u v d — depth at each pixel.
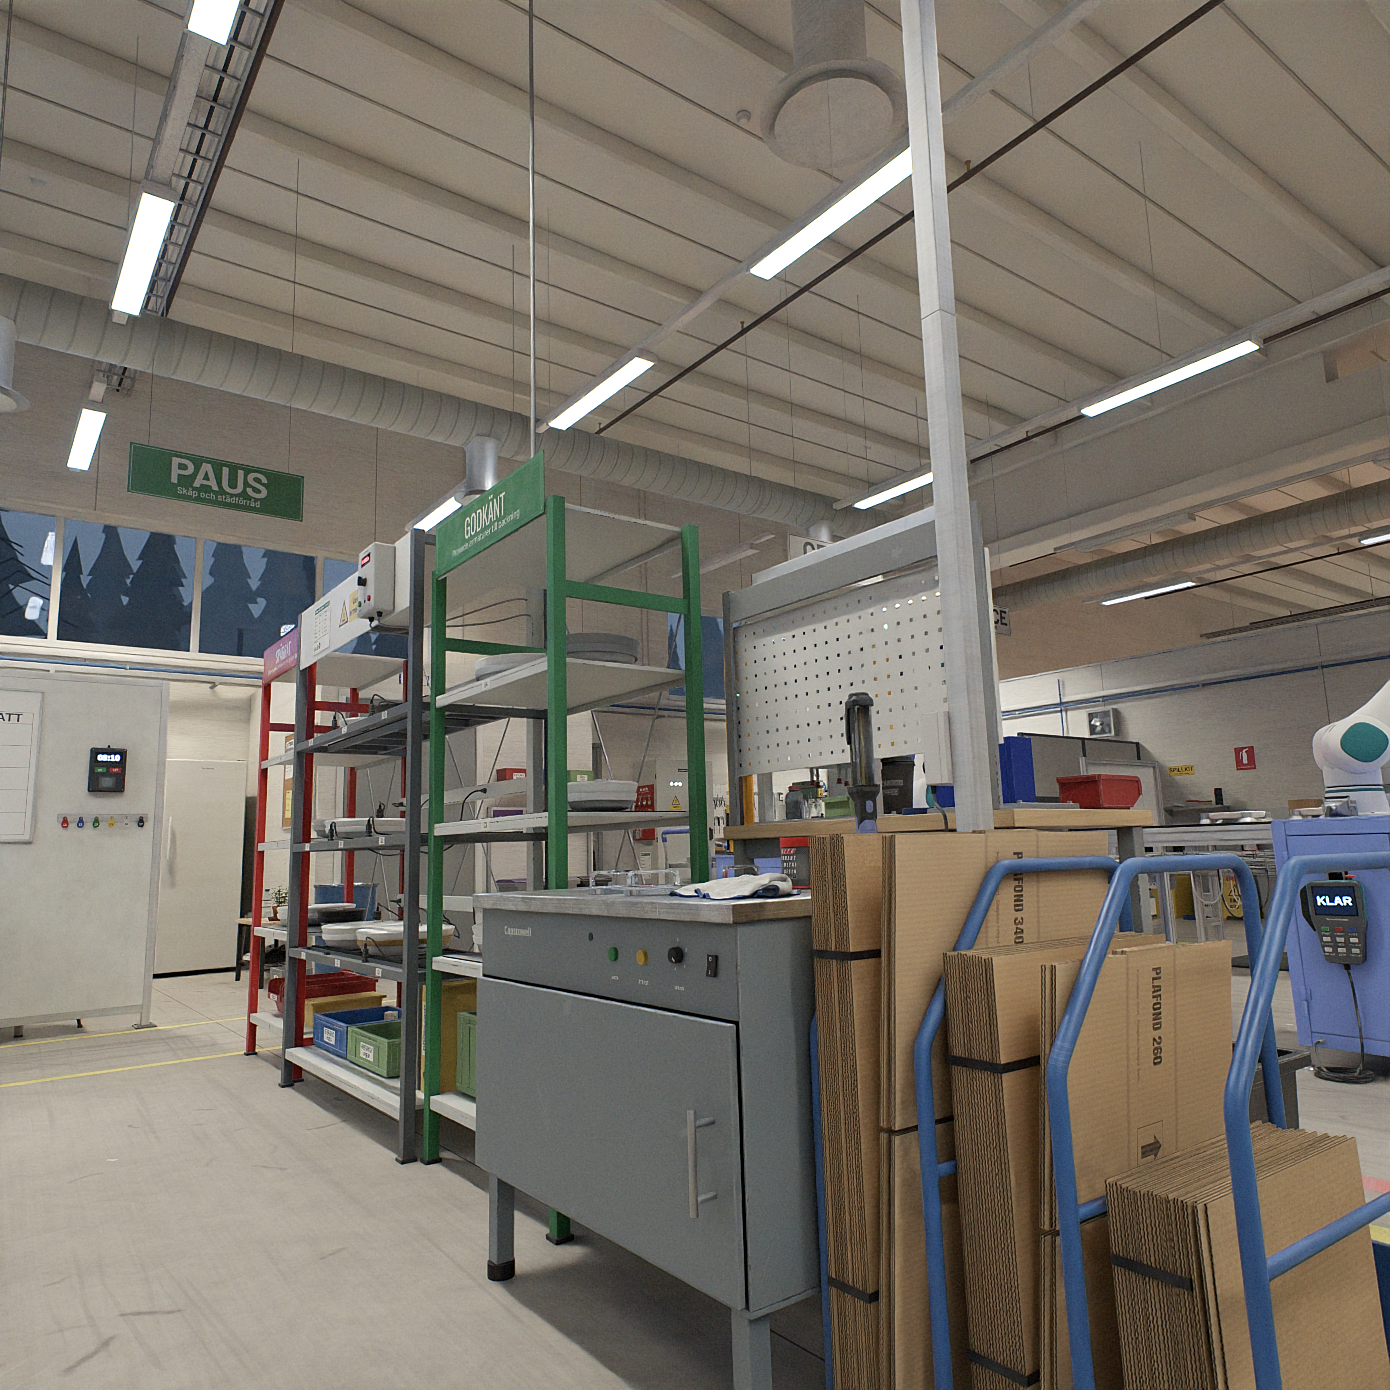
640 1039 1.585
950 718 1.884
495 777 7.969
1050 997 1.179
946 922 1.372
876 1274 1.318
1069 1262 1.086
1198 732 11.108
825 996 1.412
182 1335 1.800
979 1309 1.223
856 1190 1.340
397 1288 1.961
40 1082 4.018
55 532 8.399
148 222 4.850
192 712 8.722
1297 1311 1.115
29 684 5.248
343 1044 3.540
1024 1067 1.243
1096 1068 1.213
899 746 2.155
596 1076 1.683
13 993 5.022
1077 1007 1.157
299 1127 3.183
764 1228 1.386
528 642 3.307
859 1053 1.357
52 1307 1.939
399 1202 2.451
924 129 2.050
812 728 2.381
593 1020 1.704
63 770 5.282
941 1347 1.216
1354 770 3.716
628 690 2.865
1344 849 3.540
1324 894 3.529
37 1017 5.066
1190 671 11.229
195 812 8.004
